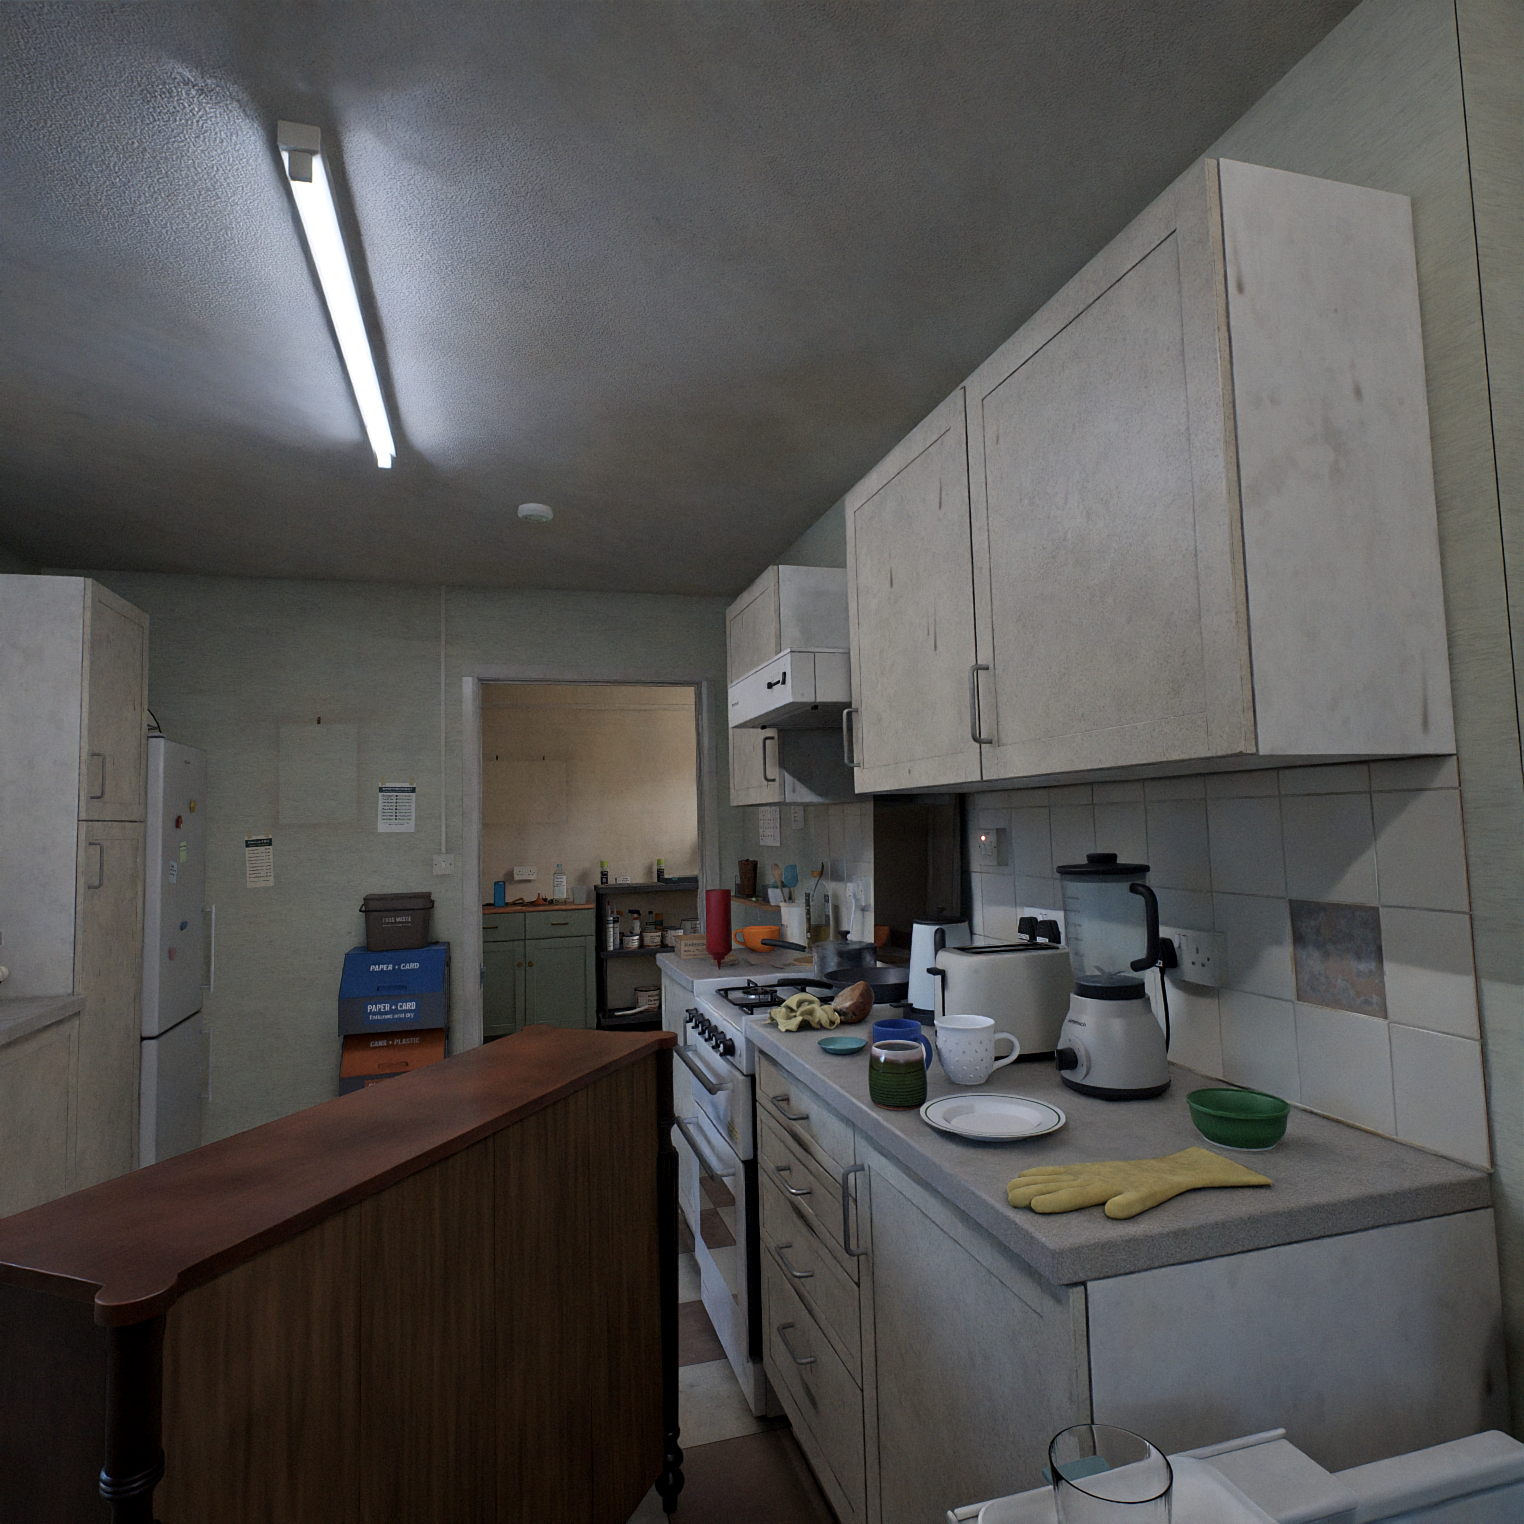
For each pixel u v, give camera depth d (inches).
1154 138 60.16
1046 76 54.89
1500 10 46.37
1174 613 46.49
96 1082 110.63
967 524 66.33
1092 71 54.61
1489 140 45.43
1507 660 43.36
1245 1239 40.03
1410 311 46.93
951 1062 60.75
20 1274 37.07
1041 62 53.86
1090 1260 37.95
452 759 161.90
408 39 51.15
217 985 149.43
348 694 158.15
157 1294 34.58
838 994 82.40
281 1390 40.76
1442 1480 33.57
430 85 54.34
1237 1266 39.81
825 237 69.44
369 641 159.73
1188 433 45.49
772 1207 78.12
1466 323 45.09
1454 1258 43.00
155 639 150.90
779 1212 76.21
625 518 131.33
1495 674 43.88
